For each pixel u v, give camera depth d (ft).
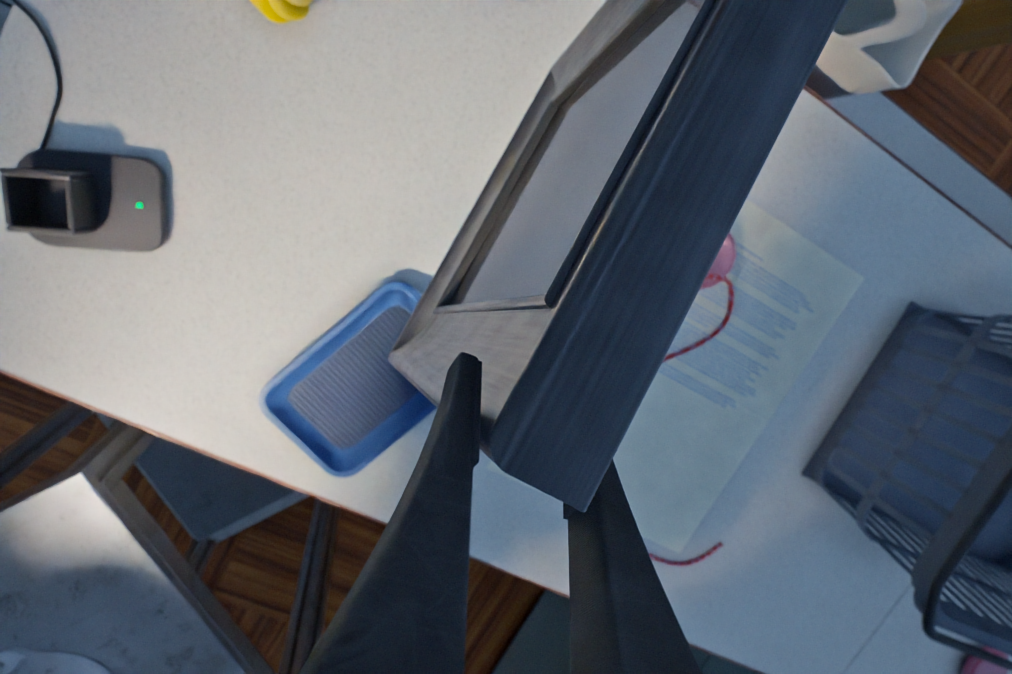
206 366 2.104
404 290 2.084
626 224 0.339
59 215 1.857
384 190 2.049
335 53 1.914
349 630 0.243
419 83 1.979
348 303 2.129
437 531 0.292
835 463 2.649
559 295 0.438
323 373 2.162
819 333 2.480
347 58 1.924
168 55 1.839
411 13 1.920
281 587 5.657
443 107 2.010
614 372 0.338
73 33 1.784
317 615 3.409
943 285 2.520
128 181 1.865
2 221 1.882
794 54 0.360
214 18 1.834
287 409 2.166
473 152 2.064
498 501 2.438
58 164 1.821
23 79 1.793
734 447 2.557
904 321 2.494
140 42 1.818
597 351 0.335
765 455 2.596
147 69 1.840
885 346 2.527
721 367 2.446
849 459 2.656
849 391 2.581
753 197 2.277
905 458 2.198
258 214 2.002
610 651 0.300
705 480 2.577
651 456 2.501
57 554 2.246
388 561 0.271
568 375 0.332
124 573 2.309
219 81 1.881
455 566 0.284
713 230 0.350
